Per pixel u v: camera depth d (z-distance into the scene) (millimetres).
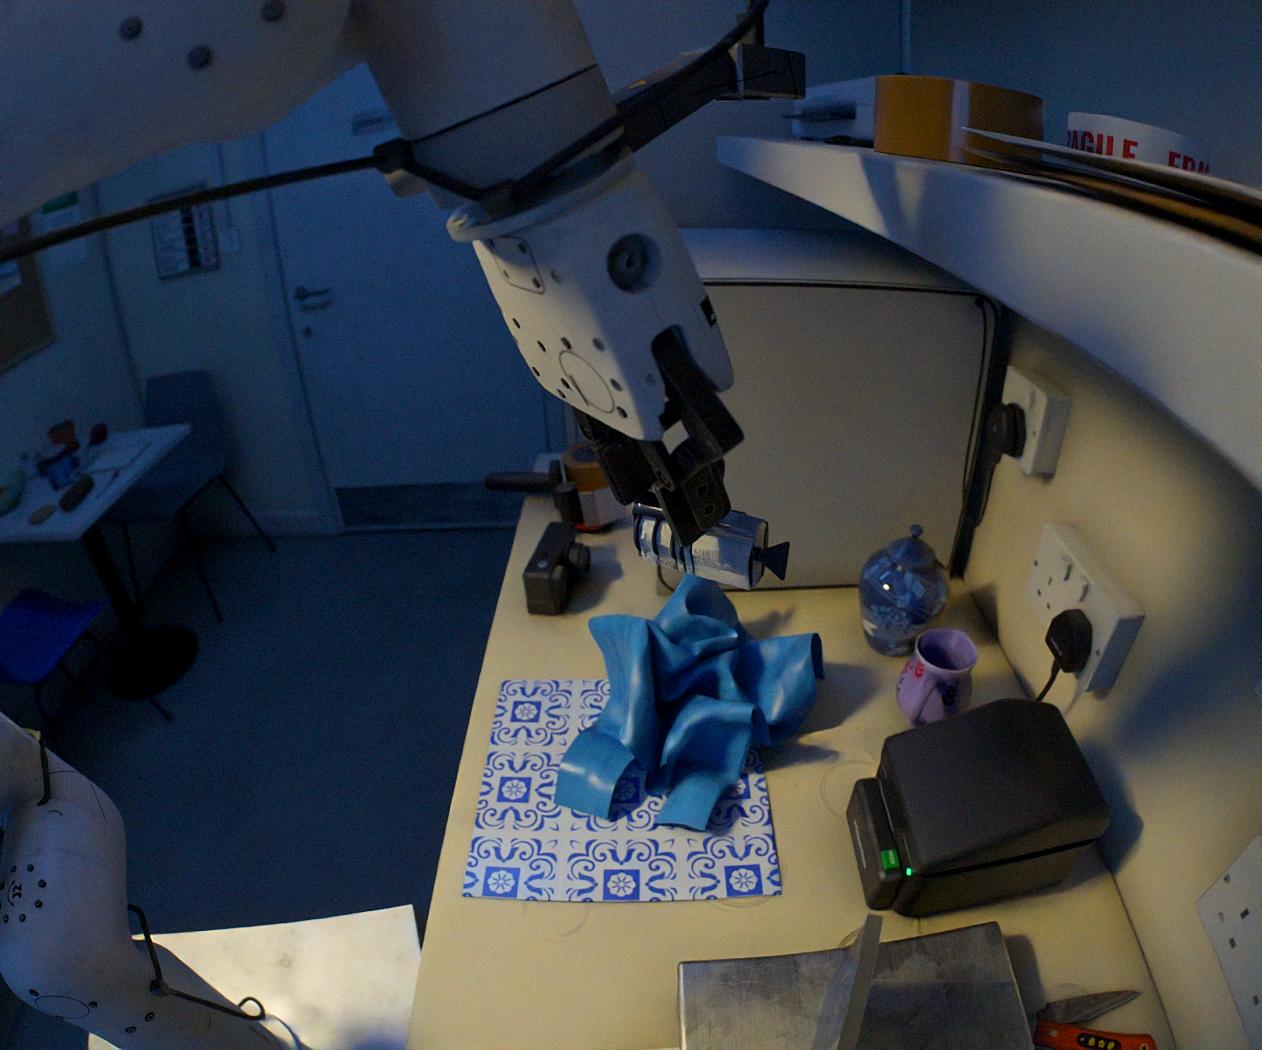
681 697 693
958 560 871
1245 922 266
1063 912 449
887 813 475
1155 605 457
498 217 220
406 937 551
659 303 236
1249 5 225
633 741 572
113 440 1851
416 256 2133
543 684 727
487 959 464
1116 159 148
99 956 253
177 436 1830
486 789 609
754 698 665
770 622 804
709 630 688
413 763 1723
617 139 239
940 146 308
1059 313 160
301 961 515
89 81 94
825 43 847
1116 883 461
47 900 249
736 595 850
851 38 840
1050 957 417
